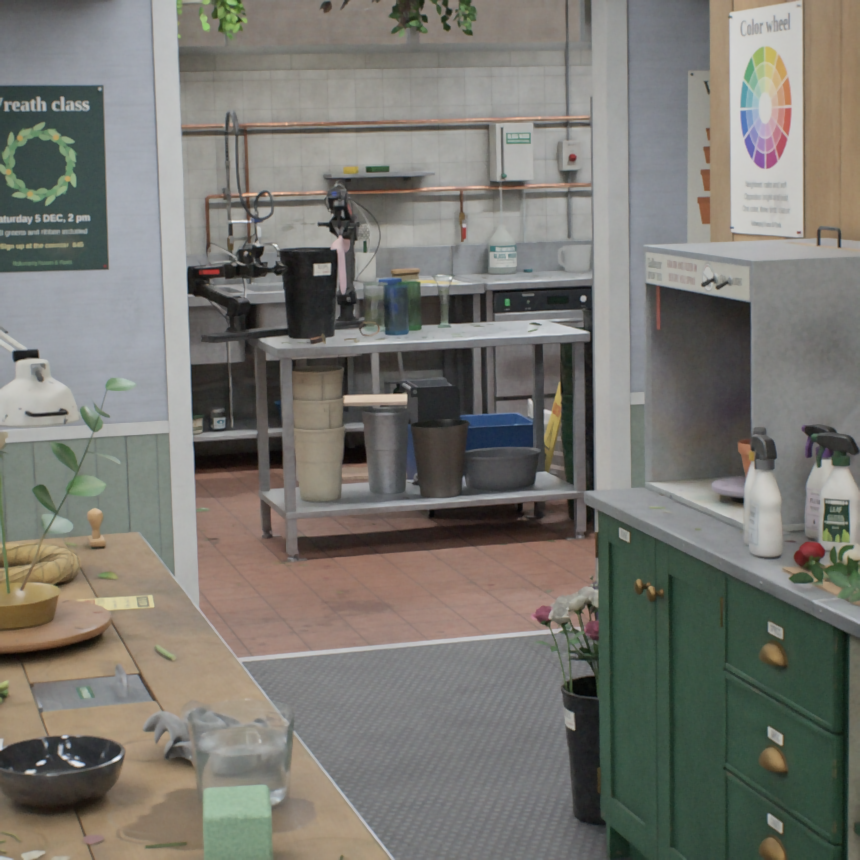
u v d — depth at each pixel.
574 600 5.270
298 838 2.483
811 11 4.953
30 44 6.323
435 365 11.400
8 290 6.402
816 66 4.945
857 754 3.729
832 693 3.717
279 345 8.338
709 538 4.279
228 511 9.515
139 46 6.412
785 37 5.089
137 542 4.264
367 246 11.209
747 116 5.327
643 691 4.648
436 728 6.060
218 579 8.102
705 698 4.309
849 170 4.816
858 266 4.287
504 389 10.861
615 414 6.990
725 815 4.217
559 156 11.419
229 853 2.336
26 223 6.388
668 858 4.541
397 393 10.932
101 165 6.427
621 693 4.784
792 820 3.911
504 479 8.768
